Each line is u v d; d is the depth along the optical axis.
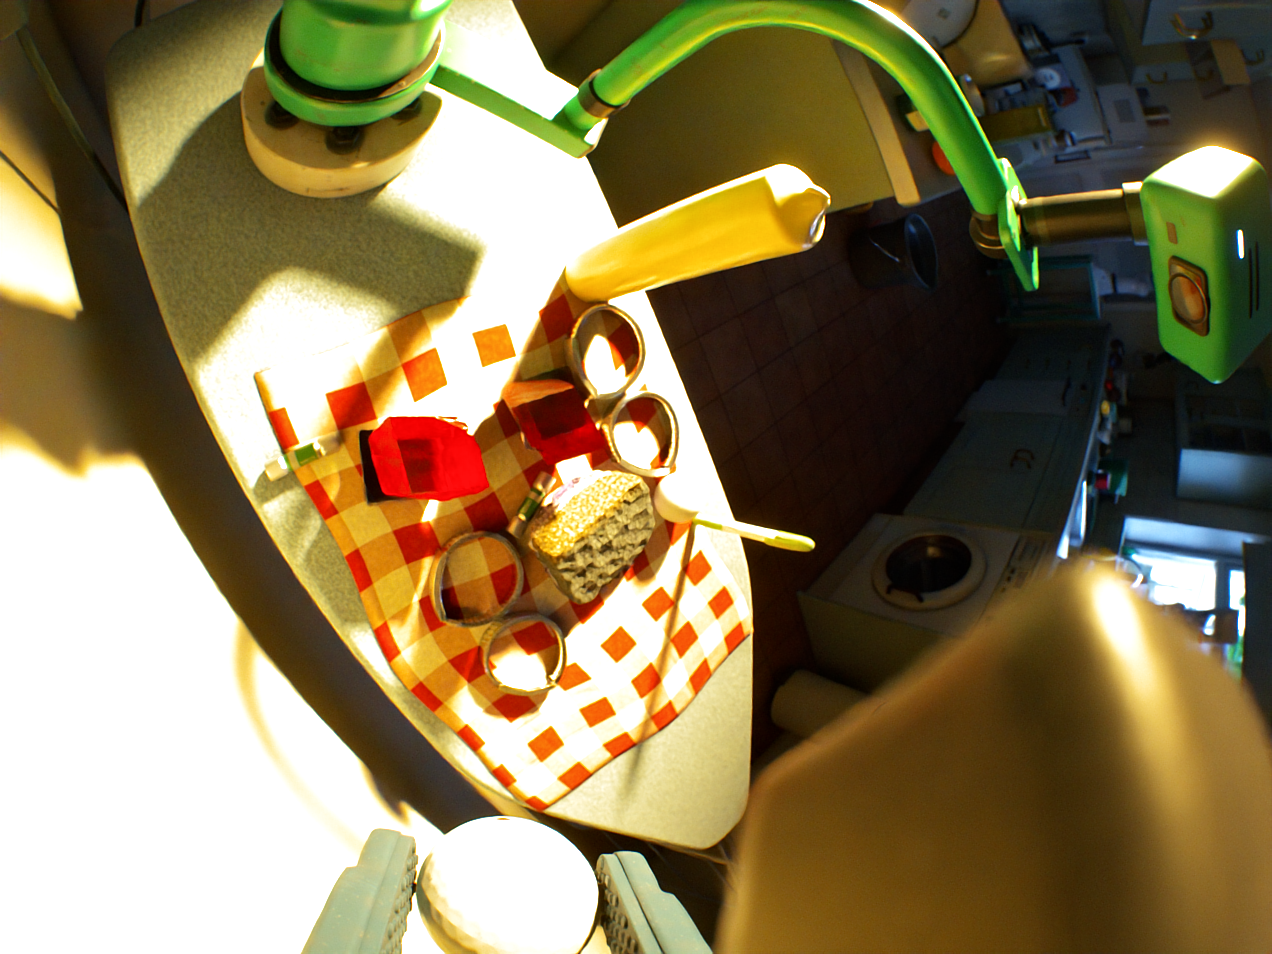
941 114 0.182
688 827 0.546
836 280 1.984
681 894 1.508
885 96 0.596
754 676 1.889
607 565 0.411
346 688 0.511
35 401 0.138
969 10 0.584
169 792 0.117
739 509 1.750
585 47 0.921
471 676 0.385
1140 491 2.045
